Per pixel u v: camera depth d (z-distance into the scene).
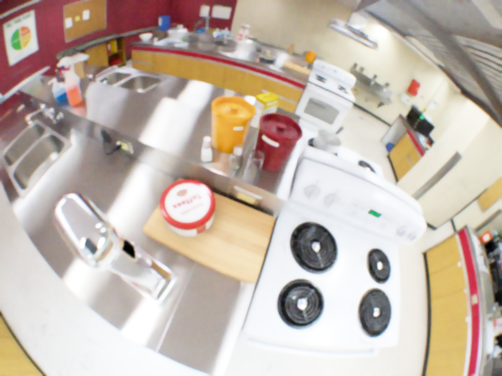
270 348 0.520
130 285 0.439
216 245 0.591
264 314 0.516
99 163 0.696
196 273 0.553
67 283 0.360
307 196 0.680
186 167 0.687
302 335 0.485
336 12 3.200
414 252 1.968
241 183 0.657
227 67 2.354
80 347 0.591
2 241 0.604
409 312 1.372
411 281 1.655
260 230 0.666
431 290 1.475
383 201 0.636
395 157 3.084
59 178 0.572
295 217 0.790
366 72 4.138
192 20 4.252
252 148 0.777
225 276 0.572
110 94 0.828
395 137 3.617
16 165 0.475
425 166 2.045
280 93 2.451
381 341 0.476
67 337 0.580
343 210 0.697
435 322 1.121
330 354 0.520
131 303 0.423
